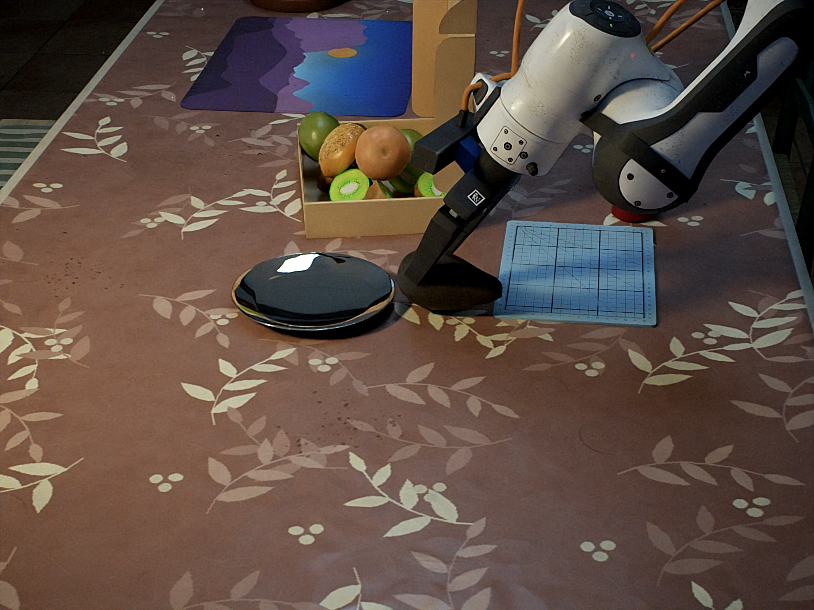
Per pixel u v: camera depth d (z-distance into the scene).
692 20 1.494
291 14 2.521
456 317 1.596
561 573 1.218
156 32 2.423
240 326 1.580
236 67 2.286
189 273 1.687
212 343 1.549
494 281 1.575
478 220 1.583
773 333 1.555
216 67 2.286
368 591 1.199
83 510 1.295
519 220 1.807
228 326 1.580
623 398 1.453
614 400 1.450
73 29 4.802
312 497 1.312
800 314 1.586
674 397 1.454
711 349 1.534
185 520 1.282
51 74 4.431
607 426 1.410
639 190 1.364
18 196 1.857
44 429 1.407
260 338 1.558
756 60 1.309
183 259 1.718
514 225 1.788
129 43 2.370
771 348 1.529
